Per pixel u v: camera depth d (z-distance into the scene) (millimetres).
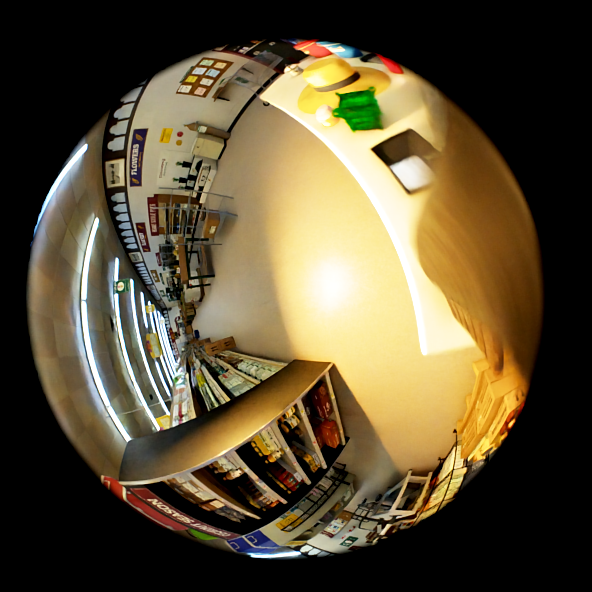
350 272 946
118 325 2685
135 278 5444
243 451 803
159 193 2692
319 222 1038
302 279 1286
